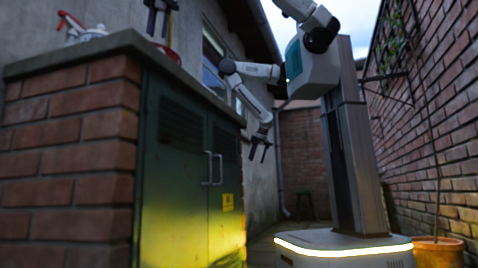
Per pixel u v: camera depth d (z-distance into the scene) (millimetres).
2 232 627
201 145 919
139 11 1394
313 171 4482
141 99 658
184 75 827
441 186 1476
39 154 648
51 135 647
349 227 1190
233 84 1518
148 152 653
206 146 969
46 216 592
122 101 599
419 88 1625
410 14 1628
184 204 781
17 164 665
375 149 3391
